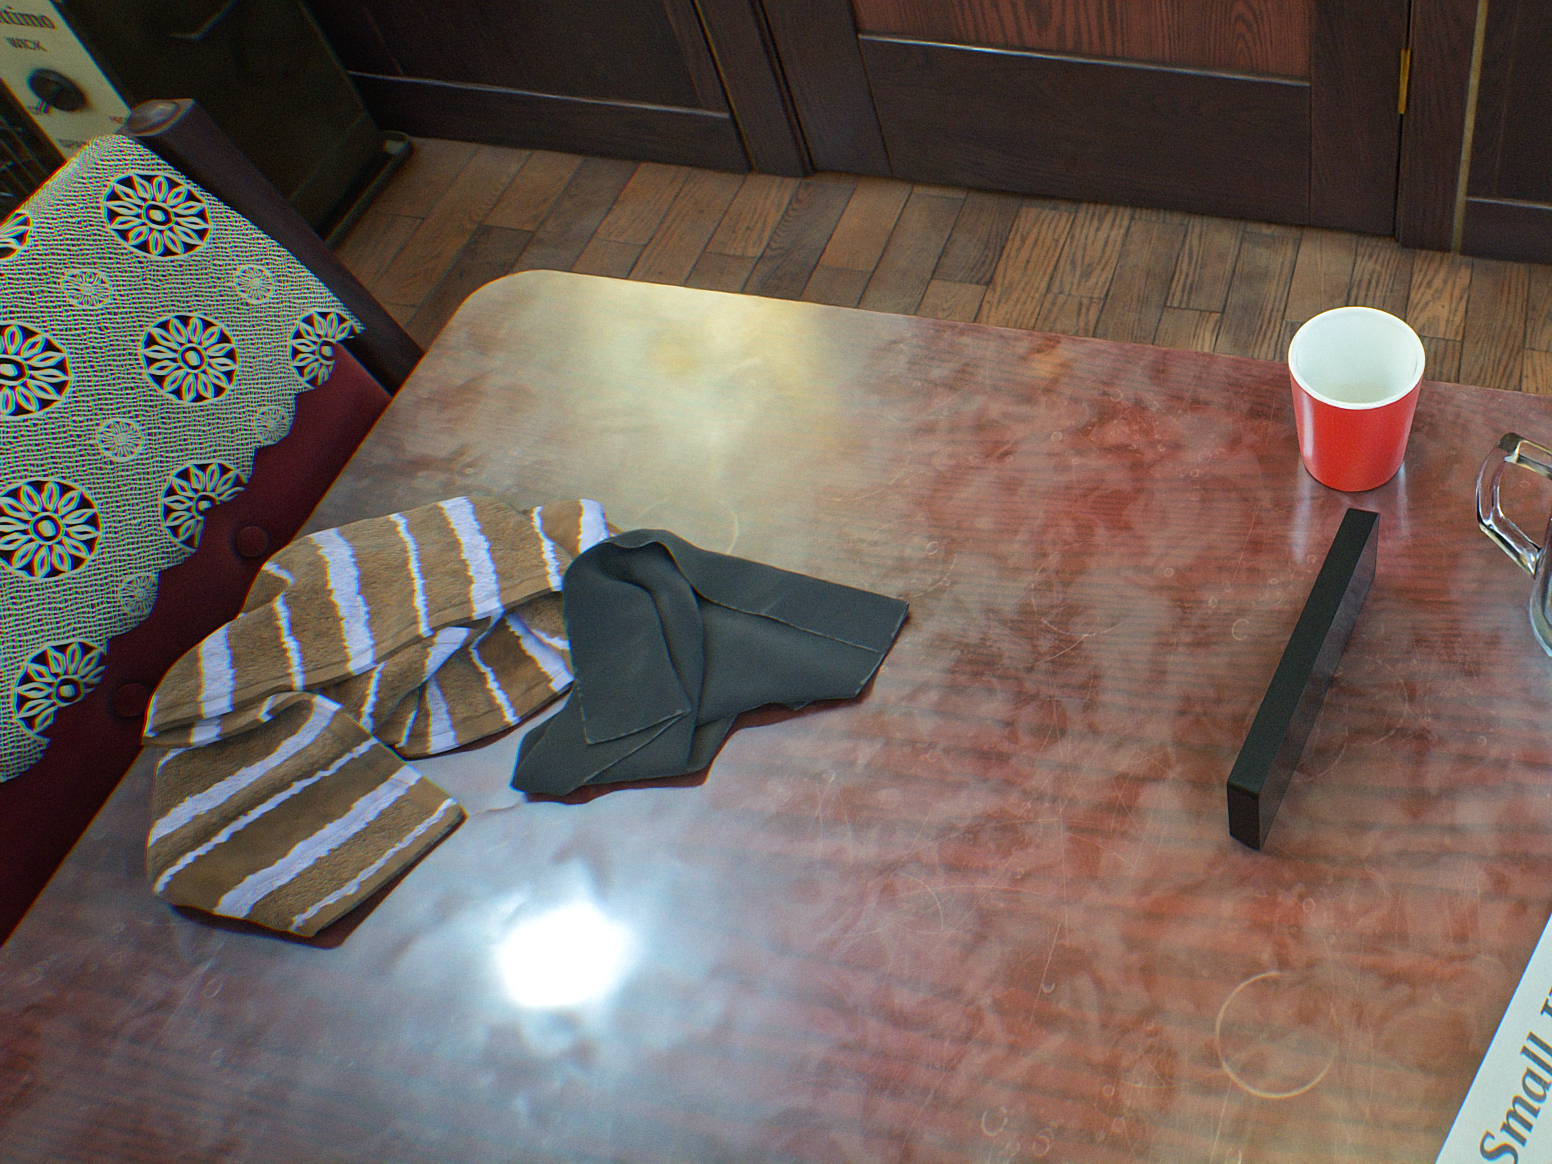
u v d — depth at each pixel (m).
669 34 1.904
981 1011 0.737
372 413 0.999
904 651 0.863
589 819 0.795
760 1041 0.726
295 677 0.801
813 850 0.787
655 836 0.790
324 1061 0.716
